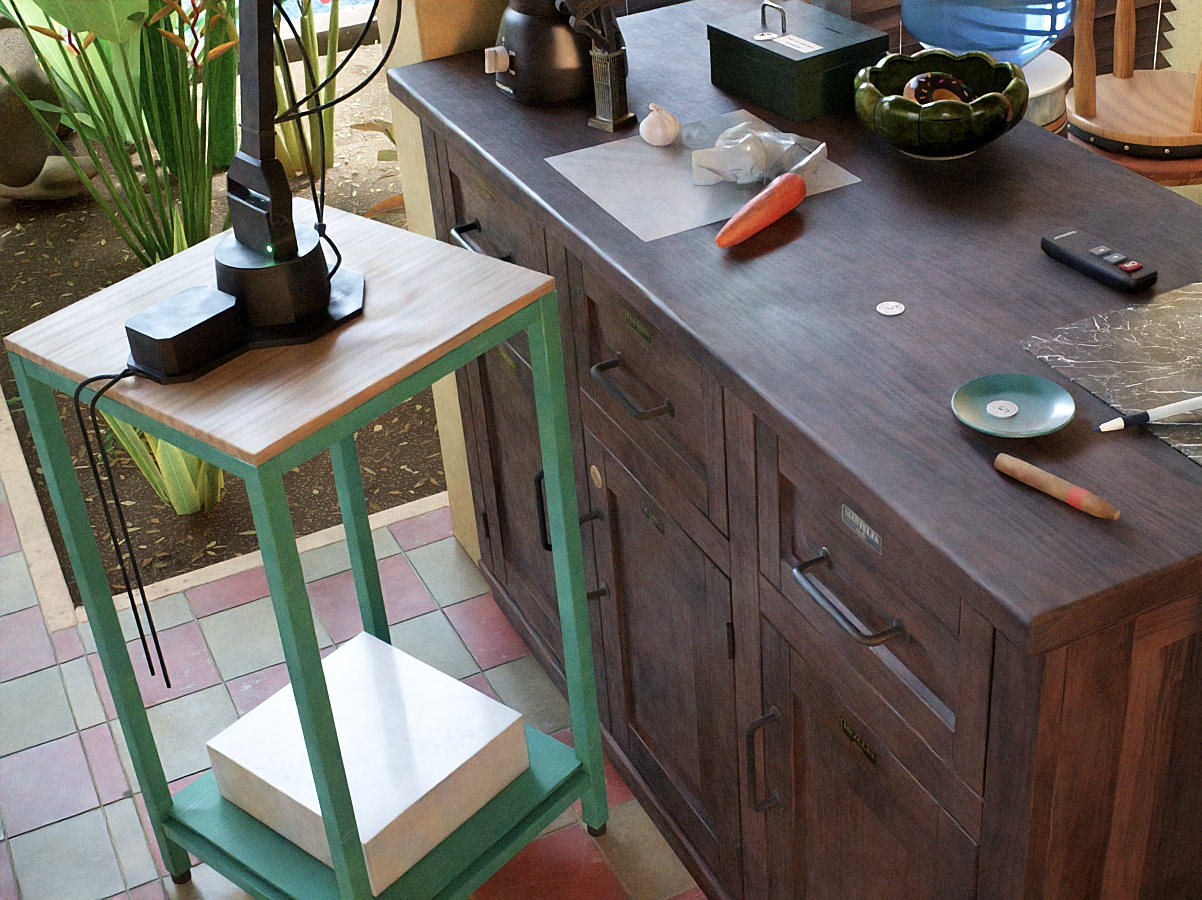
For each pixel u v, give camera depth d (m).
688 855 2.302
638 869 2.407
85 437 1.881
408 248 2.087
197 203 4.249
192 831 2.352
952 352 1.603
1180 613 1.378
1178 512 1.355
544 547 2.401
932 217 1.861
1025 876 1.461
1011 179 1.932
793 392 1.563
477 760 2.283
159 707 2.797
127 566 3.281
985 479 1.417
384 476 3.490
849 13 2.342
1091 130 2.762
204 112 3.974
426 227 2.697
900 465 1.445
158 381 1.839
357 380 1.811
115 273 4.443
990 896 1.529
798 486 1.654
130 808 2.594
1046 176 1.931
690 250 1.836
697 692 2.111
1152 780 1.484
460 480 2.976
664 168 2.033
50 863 2.505
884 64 2.045
